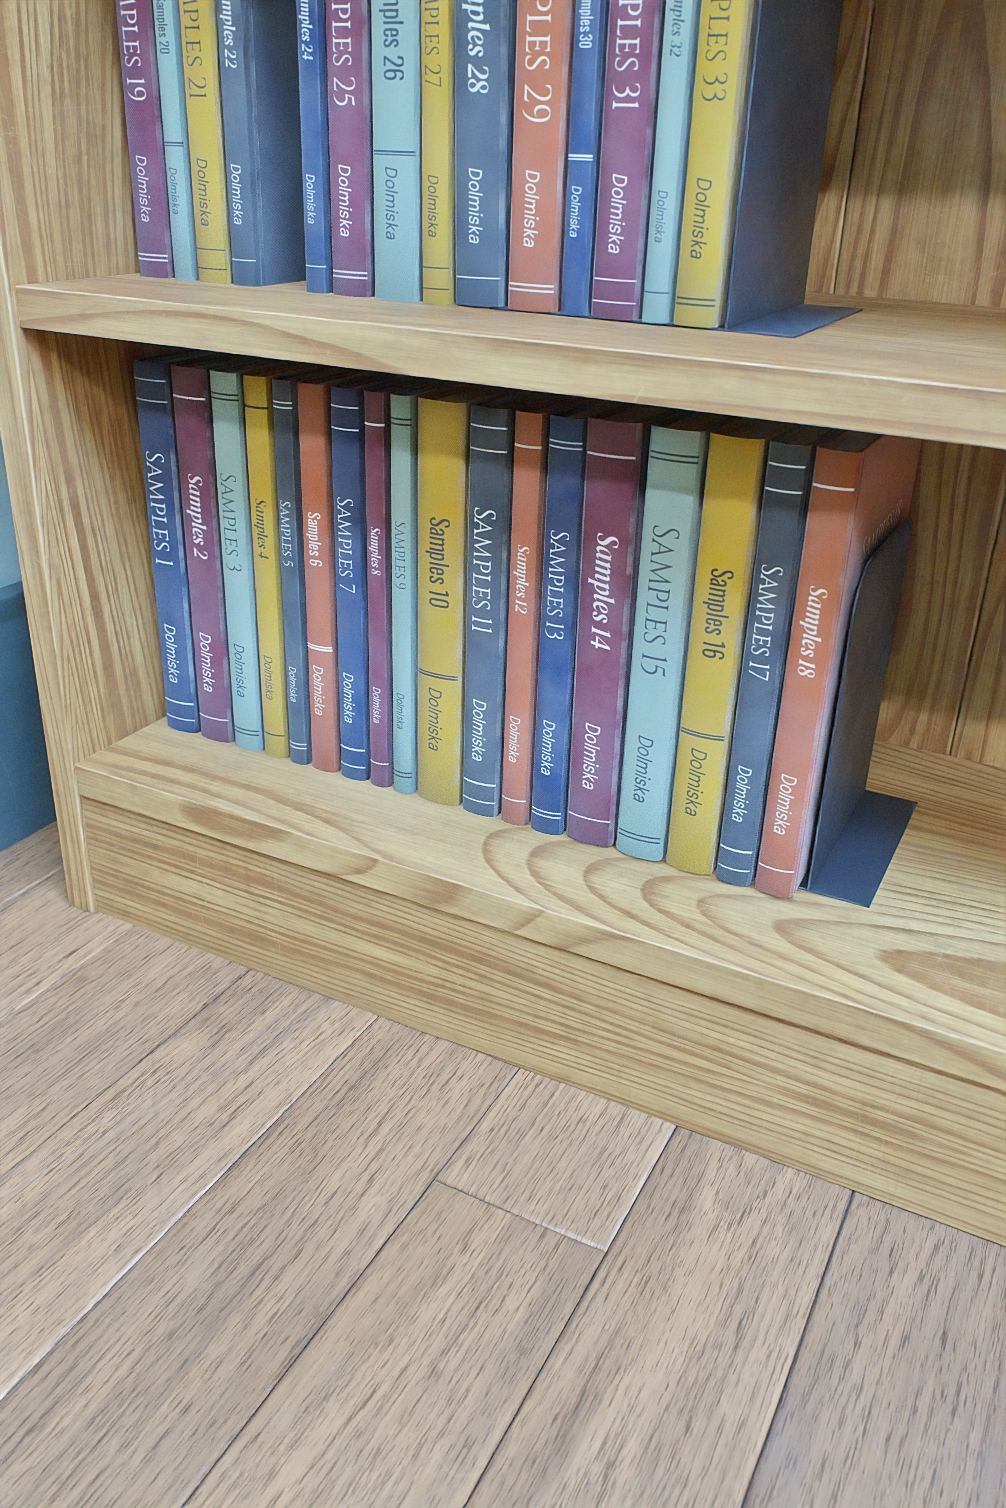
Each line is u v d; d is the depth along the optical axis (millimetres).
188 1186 546
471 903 593
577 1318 491
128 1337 477
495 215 538
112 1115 584
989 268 630
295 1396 457
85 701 687
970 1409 461
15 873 771
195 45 571
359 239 571
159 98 595
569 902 580
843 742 585
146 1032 639
